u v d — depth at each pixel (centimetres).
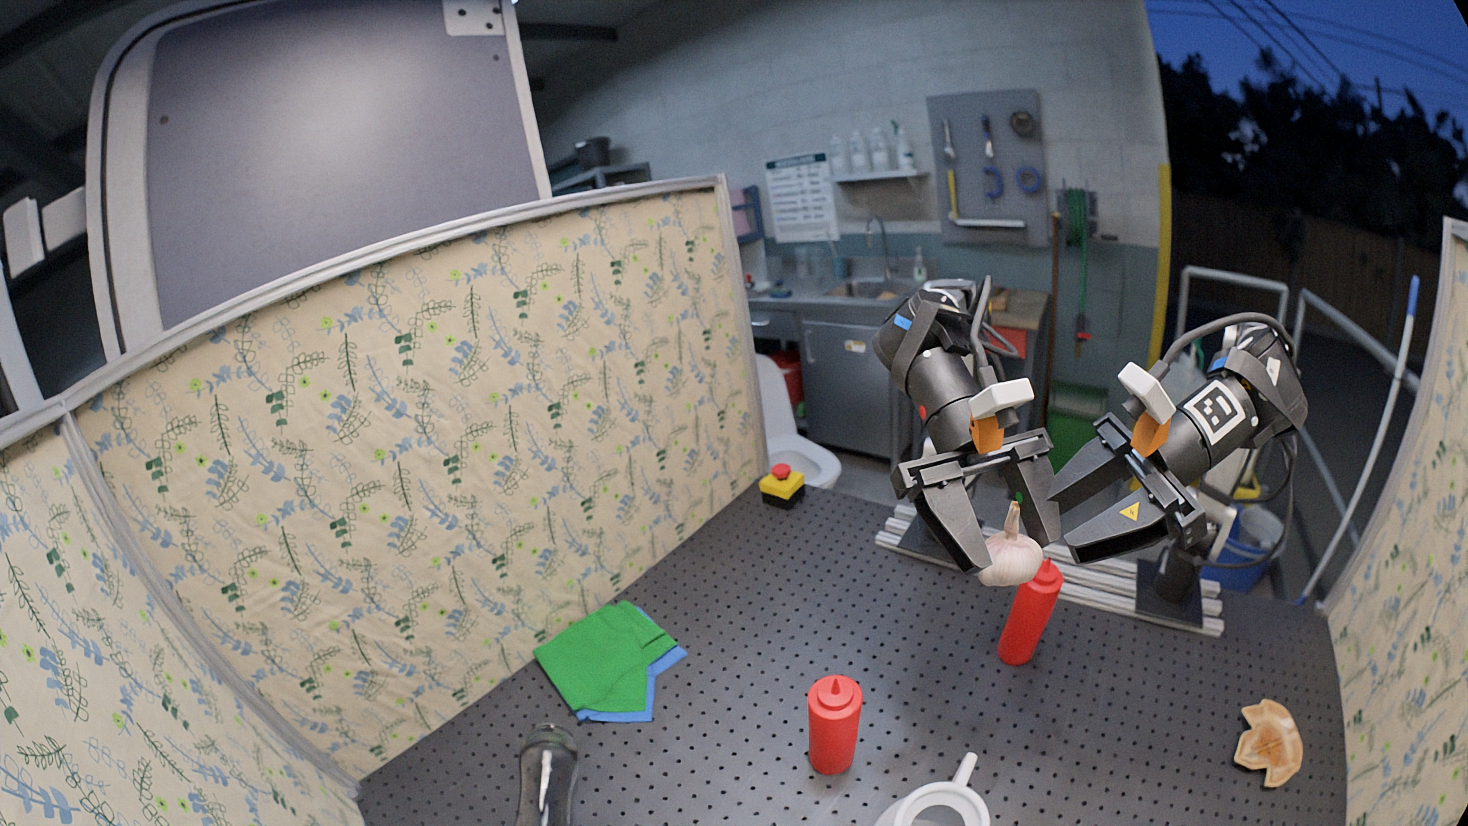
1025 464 33.0
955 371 36.3
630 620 74.8
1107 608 52.6
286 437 41.0
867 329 199.9
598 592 79.3
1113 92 119.0
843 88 205.6
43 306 137.4
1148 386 22.0
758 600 75.6
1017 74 145.2
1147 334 153.3
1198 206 432.5
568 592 74.4
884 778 43.5
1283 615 33.1
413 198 60.5
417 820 42.8
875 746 47.8
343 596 47.3
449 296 53.3
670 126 293.2
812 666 61.5
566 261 64.6
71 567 15.2
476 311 56.4
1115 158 133.0
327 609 45.7
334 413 45.0
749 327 94.6
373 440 49.0
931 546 74.2
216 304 41.5
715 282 88.0
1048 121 146.8
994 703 47.7
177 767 16.1
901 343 40.0
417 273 49.7
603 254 69.0
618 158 340.8
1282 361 17.0
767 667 63.0
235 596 36.6
